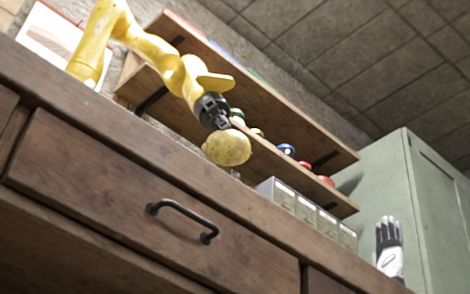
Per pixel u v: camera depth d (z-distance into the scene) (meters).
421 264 1.913
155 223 0.850
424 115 2.873
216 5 2.486
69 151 0.806
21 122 0.796
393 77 2.715
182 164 0.934
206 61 2.003
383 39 2.567
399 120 2.905
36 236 0.776
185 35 1.931
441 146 3.020
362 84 2.753
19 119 0.796
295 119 2.176
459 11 2.449
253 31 2.571
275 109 2.146
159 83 1.769
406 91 2.771
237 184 1.005
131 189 0.850
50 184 0.758
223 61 2.000
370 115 2.890
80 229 0.778
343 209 2.159
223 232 0.941
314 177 2.055
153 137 0.917
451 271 2.007
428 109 2.844
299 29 2.552
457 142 2.994
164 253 0.835
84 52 1.514
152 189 0.879
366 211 2.225
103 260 0.809
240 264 0.932
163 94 1.793
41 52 1.704
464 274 2.066
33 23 1.739
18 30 1.710
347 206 2.145
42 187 0.748
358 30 2.541
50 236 0.774
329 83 2.759
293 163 2.005
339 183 2.427
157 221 0.855
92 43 1.531
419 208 2.054
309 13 2.492
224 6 2.487
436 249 1.991
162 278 0.836
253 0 2.460
